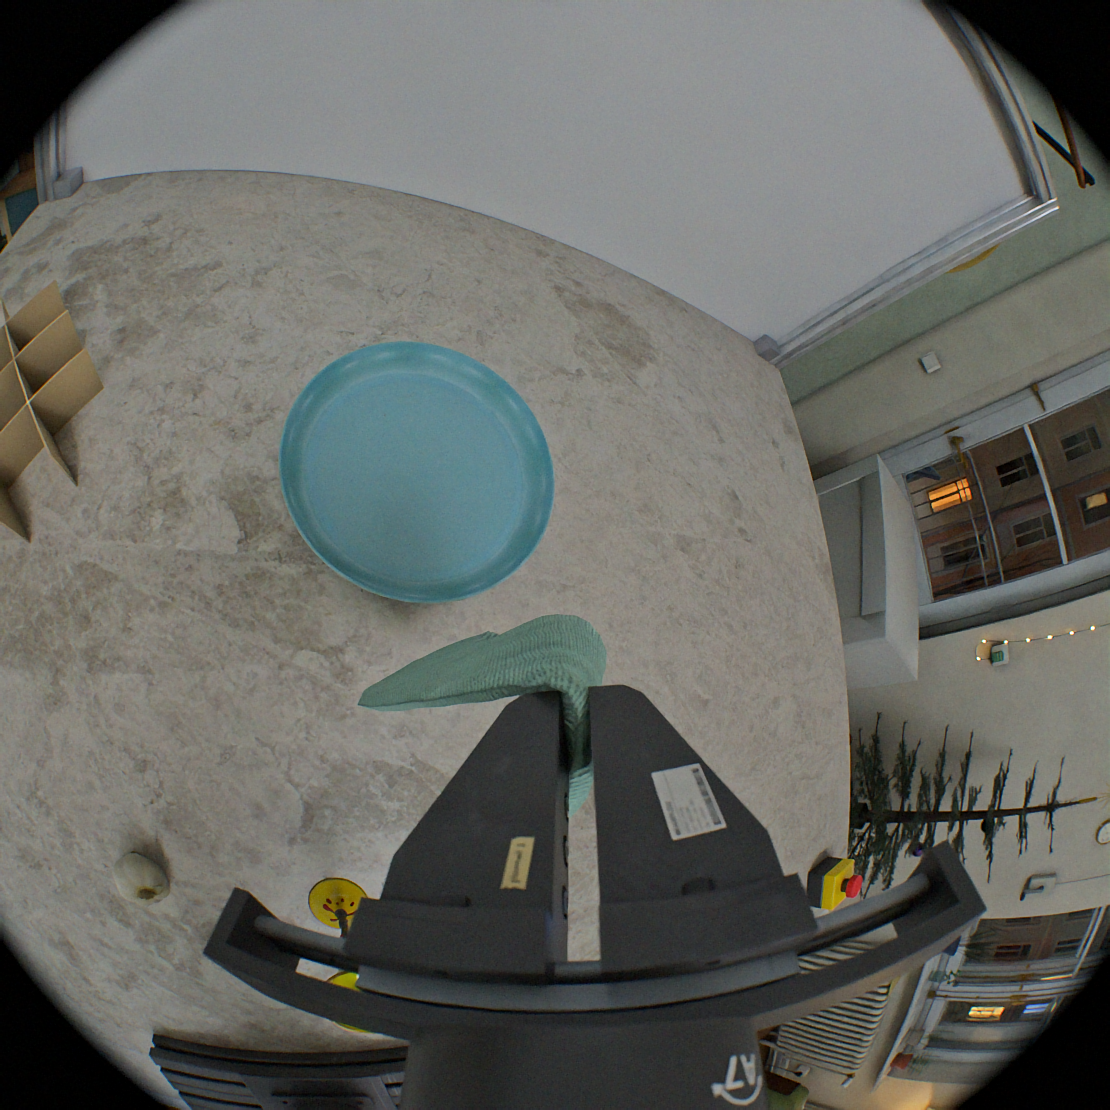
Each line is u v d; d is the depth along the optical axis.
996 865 0.870
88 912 0.119
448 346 0.430
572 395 0.499
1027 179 0.220
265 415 0.319
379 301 0.400
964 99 0.162
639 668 0.451
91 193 0.193
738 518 0.604
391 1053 0.201
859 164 0.365
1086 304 0.613
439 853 0.078
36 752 0.144
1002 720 1.055
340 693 0.305
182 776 0.221
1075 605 0.836
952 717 1.256
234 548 0.286
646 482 0.523
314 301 0.361
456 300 0.451
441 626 0.360
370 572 0.333
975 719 1.163
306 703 0.289
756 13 0.178
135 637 0.227
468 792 0.094
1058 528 1.006
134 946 0.133
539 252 0.547
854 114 0.285
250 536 0.295
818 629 0.657
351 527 0.334
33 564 0.177
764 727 0.533
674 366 0.624
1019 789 0.905
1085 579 0.877
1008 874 0.800
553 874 0.072
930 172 0.325
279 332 0.337
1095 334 0.619
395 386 0.382
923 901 0.050
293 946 0.062
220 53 0.137
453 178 0.445
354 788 0.289
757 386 0.754
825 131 0.330
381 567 0.340
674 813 0.082
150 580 0.243
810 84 0.262
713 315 0.741
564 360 0.509
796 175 0.418
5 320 0.118
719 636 0.525
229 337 0.309
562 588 0.428
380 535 0.345
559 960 0.061
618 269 0.632
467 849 0.079
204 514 0.277
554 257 0.560
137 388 0.253
